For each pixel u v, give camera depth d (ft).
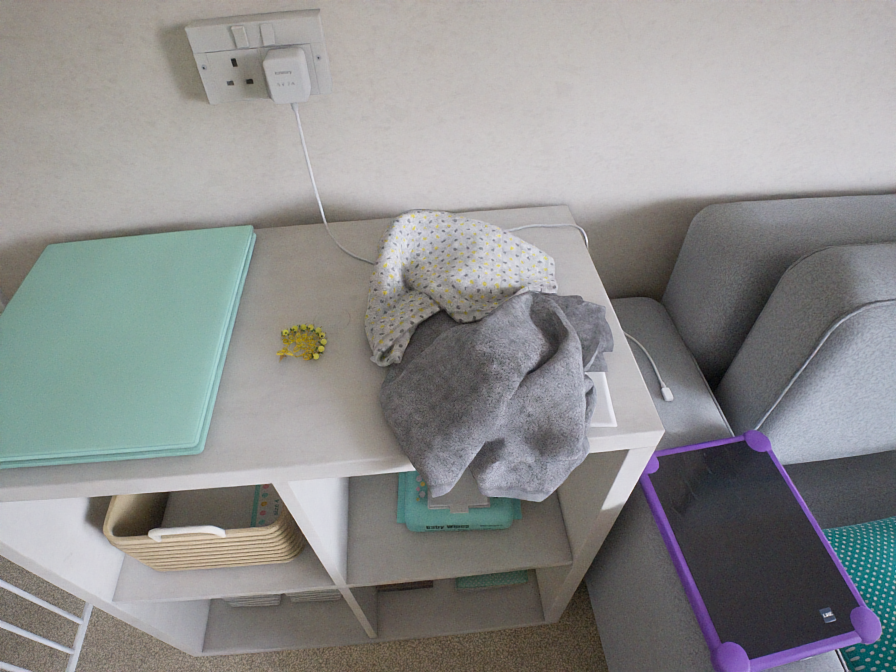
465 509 2.557
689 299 2.595
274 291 2.134
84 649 3.437
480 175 2.420
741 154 2.451
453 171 2.392
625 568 2.437
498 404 1.505
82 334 1.890
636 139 2.350
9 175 2.169
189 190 2.328
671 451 2.160
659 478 2.077
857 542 2.088
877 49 2.102
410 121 2.195
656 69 2.115
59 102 1.972
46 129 2.044
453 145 2.296
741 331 2.469
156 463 1.609
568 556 2.587
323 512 2.174
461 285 1.959
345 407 1.739
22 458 1.551
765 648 1.647
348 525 2.725
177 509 2.672
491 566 2.566
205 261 2.152
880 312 1.785
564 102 2.192
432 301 1.948
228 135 2.158
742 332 2.475
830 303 1.830
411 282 2.017
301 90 1.840
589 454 2.167
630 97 2.198
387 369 1.844
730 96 2.226
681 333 2.709
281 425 1.697
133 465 1.605
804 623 1.690
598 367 1.781
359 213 2.513
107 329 1.904
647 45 2.039
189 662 3.392
